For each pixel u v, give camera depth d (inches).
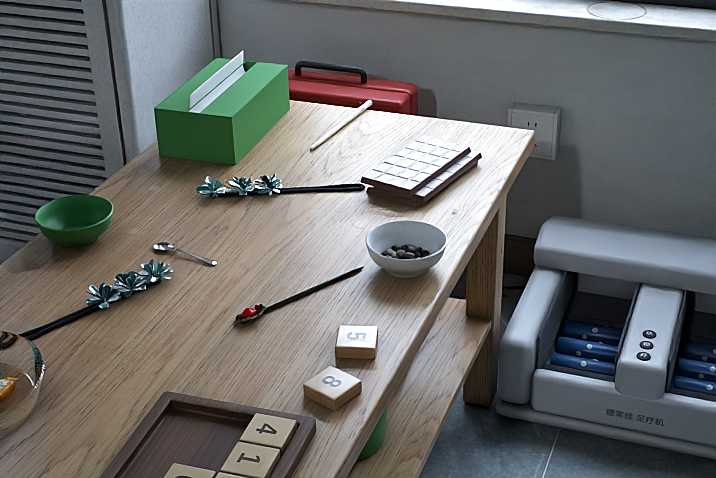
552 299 71.28
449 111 80.70
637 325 67.92
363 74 75.72
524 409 68.88
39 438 41.14
